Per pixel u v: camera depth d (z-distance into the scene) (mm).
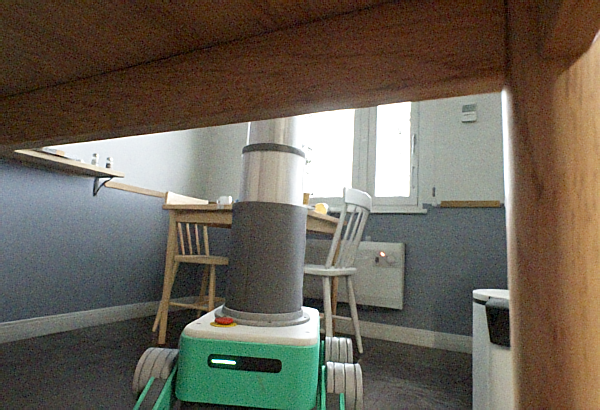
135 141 2370
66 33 287
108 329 2024
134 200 2361
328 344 771
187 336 573
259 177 695
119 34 283
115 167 2232
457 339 2016
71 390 1211
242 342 562
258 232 668
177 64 305
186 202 2365
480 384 1157
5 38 301
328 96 236
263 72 263
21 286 1757
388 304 2136
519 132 179
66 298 1953
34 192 1810
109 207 2193
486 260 2025
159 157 2558
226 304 687
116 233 2237
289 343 562
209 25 264
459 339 2012
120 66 336
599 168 159
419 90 212
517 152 179
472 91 208
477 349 1186
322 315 1945
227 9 245
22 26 281
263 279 655
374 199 2523
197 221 1819
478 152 2130
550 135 167
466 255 2073
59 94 379
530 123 174
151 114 310
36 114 393
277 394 548
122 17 261
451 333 2044
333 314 2144
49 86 392
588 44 158
